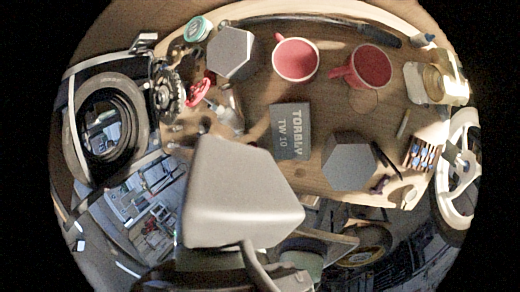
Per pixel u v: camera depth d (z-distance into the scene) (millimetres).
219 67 233
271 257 516
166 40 311
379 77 134
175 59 323
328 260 392
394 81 175
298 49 165
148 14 106
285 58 180
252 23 217
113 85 269
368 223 779
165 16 171
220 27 233
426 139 176
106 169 396
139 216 3700
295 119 265
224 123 299
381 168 275
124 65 366
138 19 98
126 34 123
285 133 287
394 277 785
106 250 709
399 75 160
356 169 227
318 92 266
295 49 167
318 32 197
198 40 264
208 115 399
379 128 241
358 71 146
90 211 815
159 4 92
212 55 224
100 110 691
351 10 129
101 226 1018
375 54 119
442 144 139
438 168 225
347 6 126
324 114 283
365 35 154
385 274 1061
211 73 323
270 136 358
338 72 169
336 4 134
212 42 208
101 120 653
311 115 296
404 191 253
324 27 185
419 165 200
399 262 914
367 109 237
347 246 321
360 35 160
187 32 237
